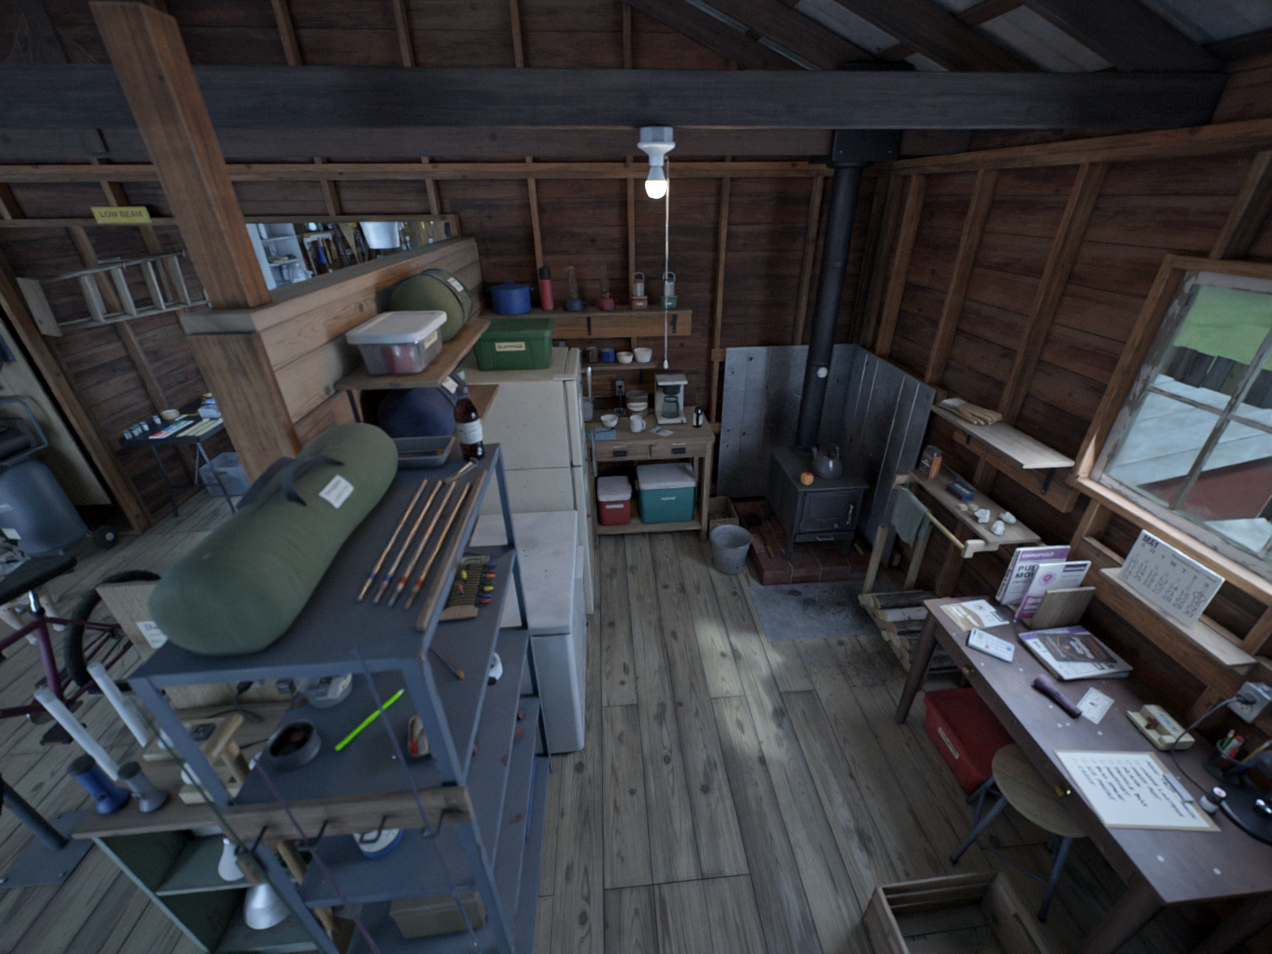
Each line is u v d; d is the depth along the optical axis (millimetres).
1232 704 1546
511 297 3209
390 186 3162
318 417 1408
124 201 3062
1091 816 1478
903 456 3227
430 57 2884
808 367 3313
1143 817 1454
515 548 1733
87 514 3954
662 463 4254
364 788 1033
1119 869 1441
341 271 1782
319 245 6660
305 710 1191
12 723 2598
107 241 3980
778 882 1972
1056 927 1844
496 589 1552
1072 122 1610
